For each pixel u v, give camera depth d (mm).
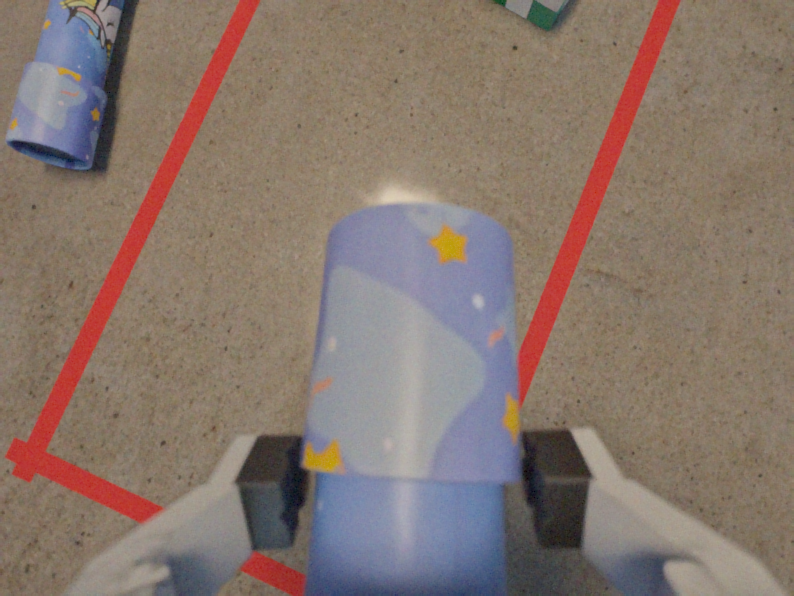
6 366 322
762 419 304
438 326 85
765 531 296
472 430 80
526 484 95
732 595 58
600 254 320
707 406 306
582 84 335
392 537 76
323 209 329
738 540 296
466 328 87
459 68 339
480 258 94
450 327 85
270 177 333
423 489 79
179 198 333
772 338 310
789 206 320
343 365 87
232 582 301
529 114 333
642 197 324
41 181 337
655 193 324
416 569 74
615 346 312
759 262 316
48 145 292
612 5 341
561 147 330
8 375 321
